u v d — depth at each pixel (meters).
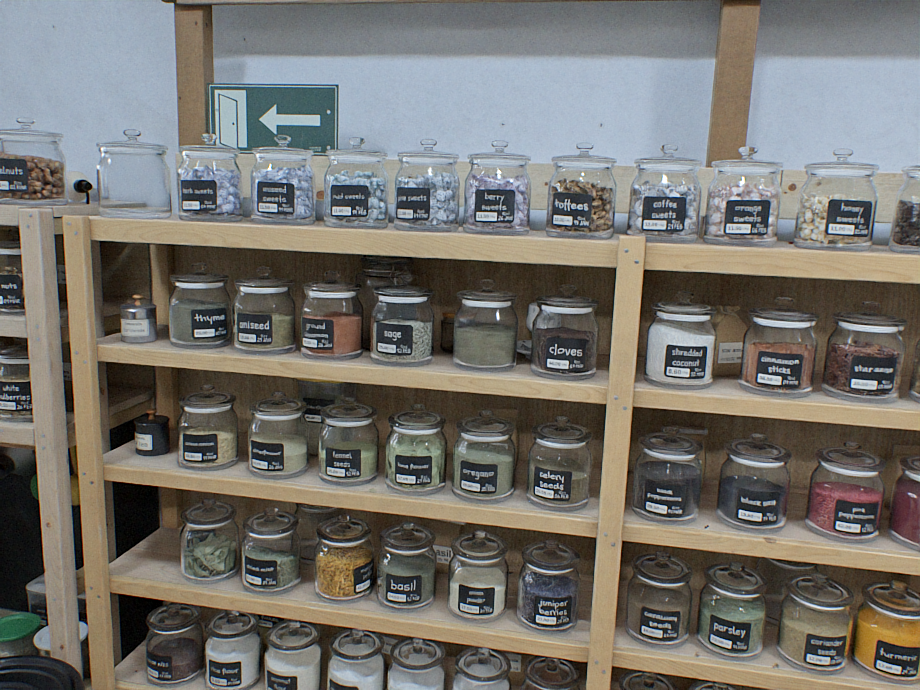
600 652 1.490
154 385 1.978
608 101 1.643
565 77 1.652
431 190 1.458
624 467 1.416
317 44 1.743
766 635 1.584
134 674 1.807
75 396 1.619
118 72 1.849
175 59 1.815
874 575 1.682
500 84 1.681
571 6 1.624
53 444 1.629
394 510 1.549
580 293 1.697
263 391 1.891
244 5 1.760
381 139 1.754
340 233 1.467
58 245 1.817
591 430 1.748
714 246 1.342
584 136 1.666
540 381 1.444
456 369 1.513
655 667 1.500
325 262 1.800
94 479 1.647
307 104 1.664
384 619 1.598
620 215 1.681
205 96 1.709
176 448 1.787
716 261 1.343
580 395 1.433
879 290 1.577
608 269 1.676
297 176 1.521
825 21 1.537
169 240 1.540
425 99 1.718
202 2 1.651
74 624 1.736
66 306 1.764
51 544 1.675
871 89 1.542
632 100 1.634
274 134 1.691
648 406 1.412
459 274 1.743
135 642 1.989
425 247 1.440
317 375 1.529
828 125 1.569
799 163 1.592
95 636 1.721
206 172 1.528
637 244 1.340
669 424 1.711
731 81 1.492
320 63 1.750
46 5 1.854
